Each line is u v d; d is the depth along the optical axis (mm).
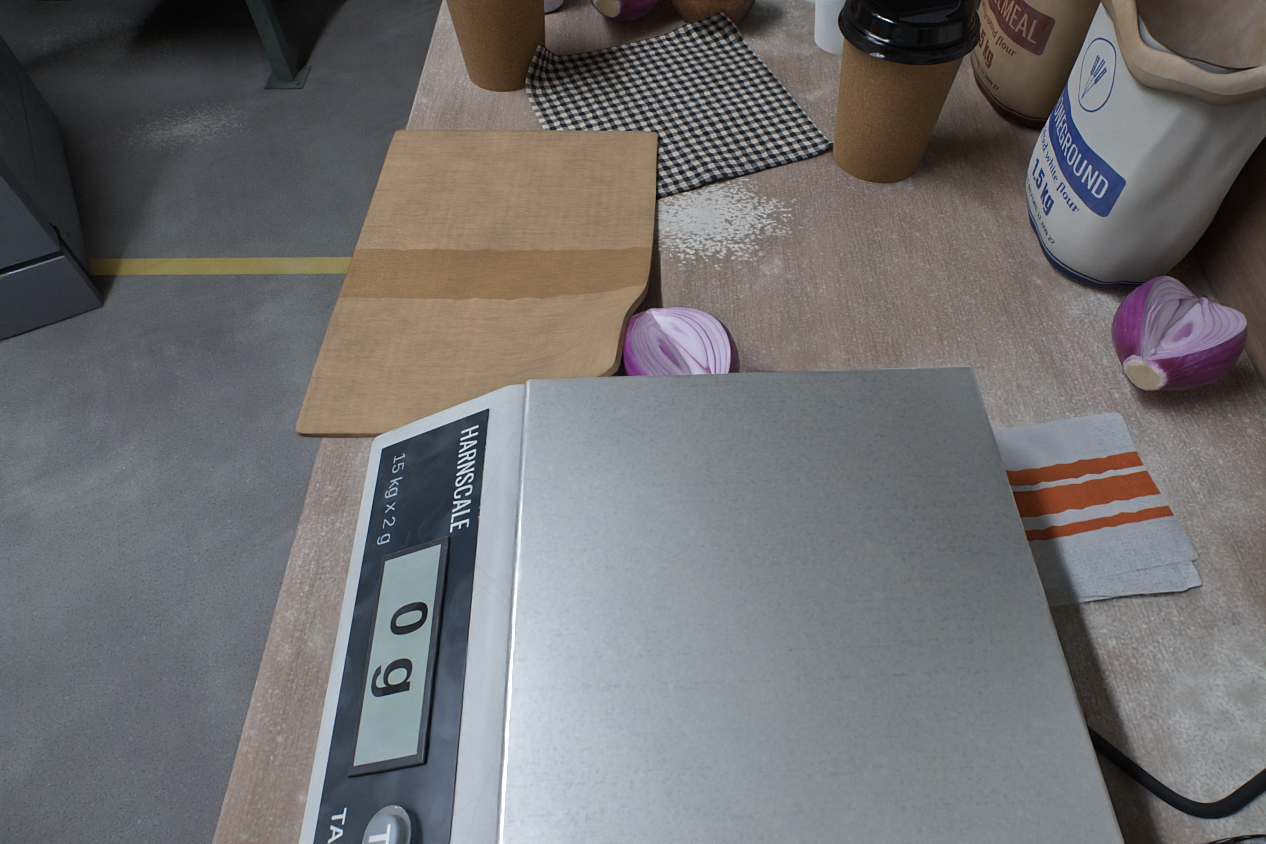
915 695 316
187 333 1723
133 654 1334
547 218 615
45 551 1439
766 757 303
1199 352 476
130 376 1659
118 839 1180
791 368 539
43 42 2345
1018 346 549
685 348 491
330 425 509
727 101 701
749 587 341
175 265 1836
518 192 631
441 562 377
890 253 599
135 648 1340
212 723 1272
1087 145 517
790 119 687
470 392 520
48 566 1423
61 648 1340
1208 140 469
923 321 562
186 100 2187
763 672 321
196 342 1709
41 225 1586
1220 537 469
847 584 342
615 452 379
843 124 623
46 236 1601
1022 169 653
